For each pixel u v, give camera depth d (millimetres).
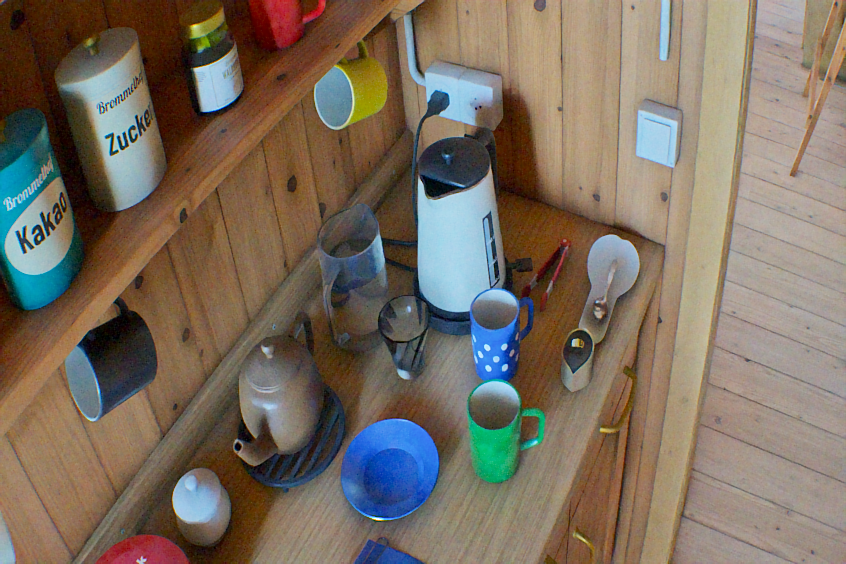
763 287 2550
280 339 1115
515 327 1155
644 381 1561
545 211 1464
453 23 1388
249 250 1227
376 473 1116
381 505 1074
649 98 1236
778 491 2018
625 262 1338
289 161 1271
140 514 1085
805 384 2246
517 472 1094
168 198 792
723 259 1303
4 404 619
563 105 1344
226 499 1058
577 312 1283
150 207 786
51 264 690
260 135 875
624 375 1415
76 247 723
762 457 2103
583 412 1148
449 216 1187
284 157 1256
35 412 890
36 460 902
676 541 1981
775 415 2192
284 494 1114
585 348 1159
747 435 2164
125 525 1059
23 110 688
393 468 1119
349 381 1245
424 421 1175
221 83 869
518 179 1490
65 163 863
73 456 964
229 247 1181
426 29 1429
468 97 1399
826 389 2218
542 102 1367
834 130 3120
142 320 850
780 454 2097
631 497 1767
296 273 1335
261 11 945
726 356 2375
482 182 1182
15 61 760
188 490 1036
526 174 1472
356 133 1430
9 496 866
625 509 1802
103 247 752
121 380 808
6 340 676
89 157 754
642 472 1703
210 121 884
